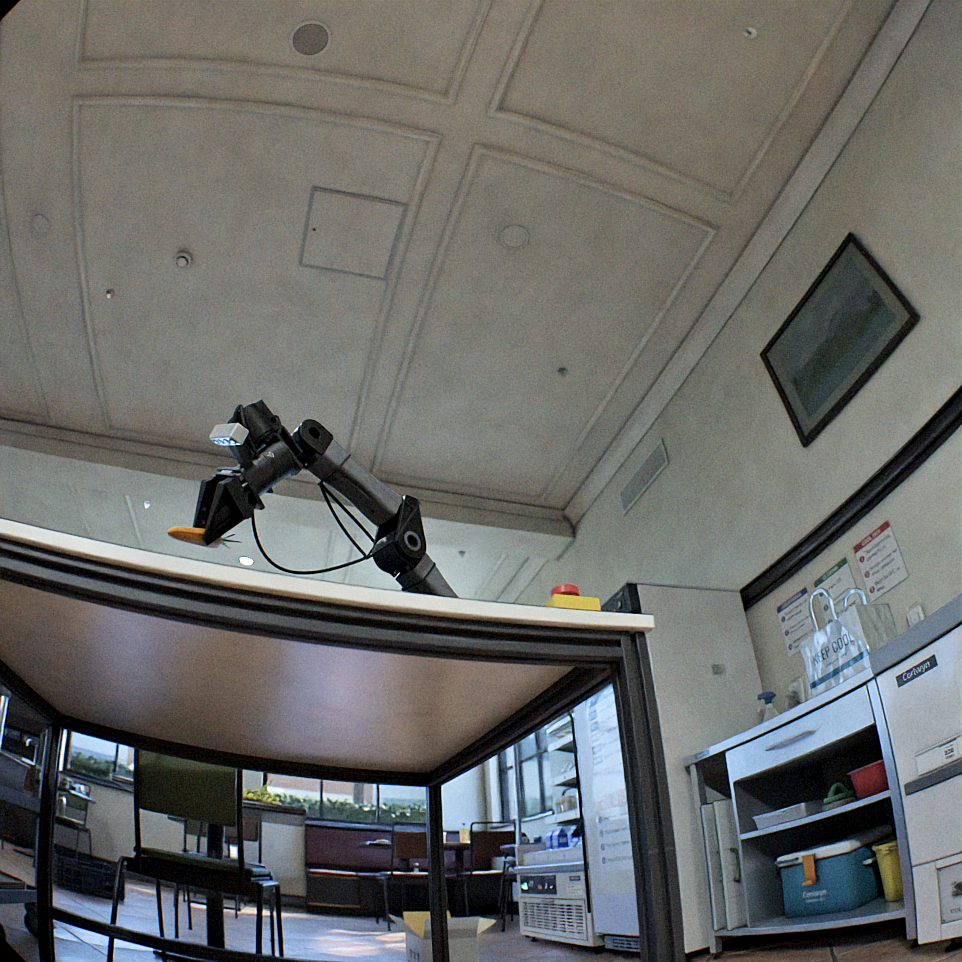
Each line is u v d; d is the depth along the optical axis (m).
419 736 1.122
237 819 1.364
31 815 2.715
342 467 1.017
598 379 3.702
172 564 0.564
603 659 0.694
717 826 1.744
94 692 0.967
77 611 0.646
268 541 4.994
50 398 3.405
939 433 1.741
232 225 2.647
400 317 3.239
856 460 2.175
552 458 4.300
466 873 3.751
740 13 1.855
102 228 2.492
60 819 3.457
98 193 2.320
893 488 1.951
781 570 2.495
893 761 1.178
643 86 2.208
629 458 4.119
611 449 4.219
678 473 3.504
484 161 2.521
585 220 2.803
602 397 3.831
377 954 2.209
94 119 1.984
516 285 3.115
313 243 2.801
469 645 0.642
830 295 2.378
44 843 0.956
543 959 2.048
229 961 0.975
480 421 3.955
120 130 2.077
